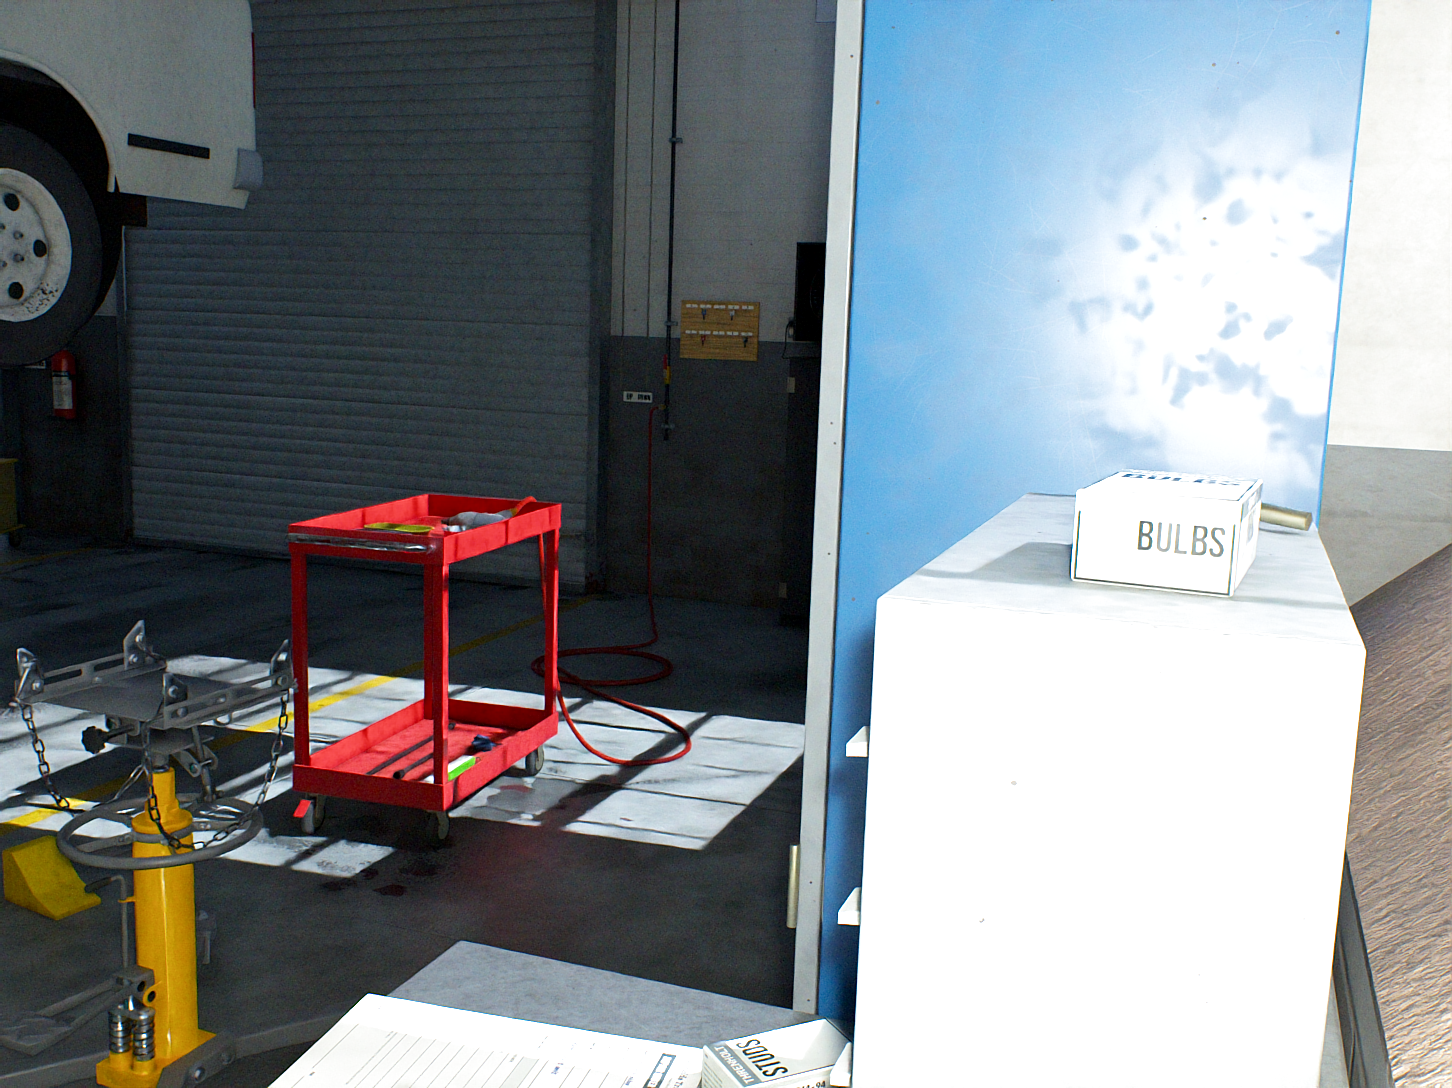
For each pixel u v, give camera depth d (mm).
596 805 4080
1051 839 479
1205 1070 471
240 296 7786
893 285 1016
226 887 3414
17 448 8577
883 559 1046
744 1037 956
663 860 3680
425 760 4015
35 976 2931
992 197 982
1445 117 1013
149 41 4777
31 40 4321
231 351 7845
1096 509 527
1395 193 1031
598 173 6881
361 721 4835
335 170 7474
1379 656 894
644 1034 1026
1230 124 922
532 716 4375
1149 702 461
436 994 1075
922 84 989
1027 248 979
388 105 7321
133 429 8153
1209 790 458
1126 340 964
